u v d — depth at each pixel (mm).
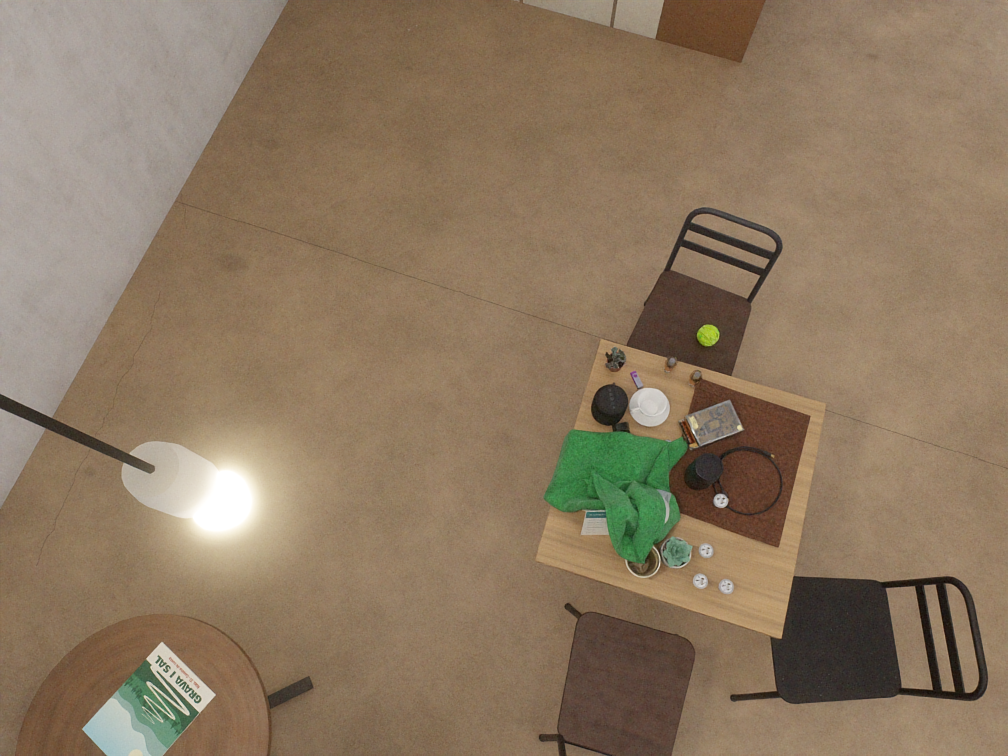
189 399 3049
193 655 2042
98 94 2720
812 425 2238
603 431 2235
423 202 3333
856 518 2885
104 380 3076
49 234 2709
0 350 2663
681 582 2097
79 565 2843
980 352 3097
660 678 2288
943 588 2110
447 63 3571
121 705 1999
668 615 2776
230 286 3207
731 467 2194
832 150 3408
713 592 2088
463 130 3451
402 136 3443
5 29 2283
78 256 2882
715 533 2139
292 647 2747
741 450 2207
